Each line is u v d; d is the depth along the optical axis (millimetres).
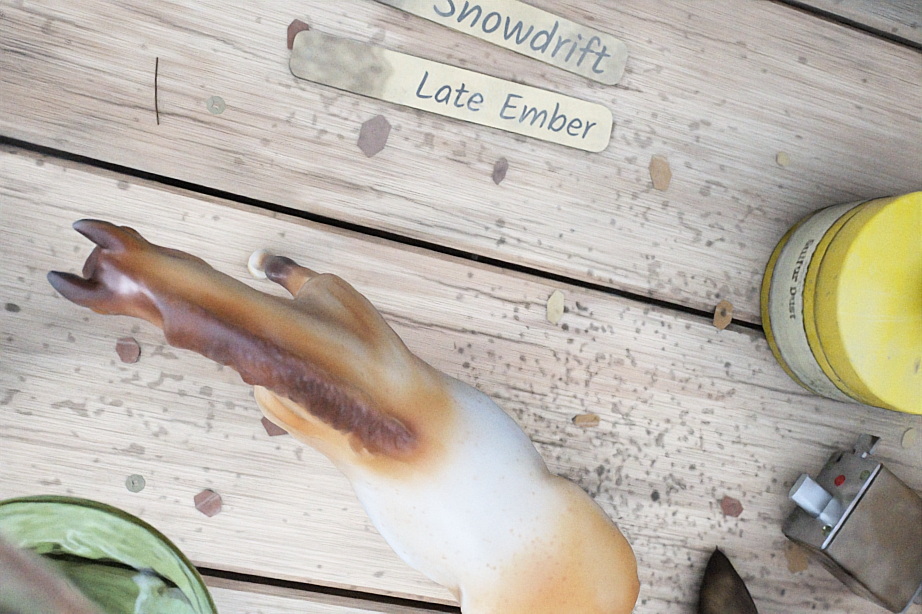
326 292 250
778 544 403
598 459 382
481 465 244
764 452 400
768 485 401
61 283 192
